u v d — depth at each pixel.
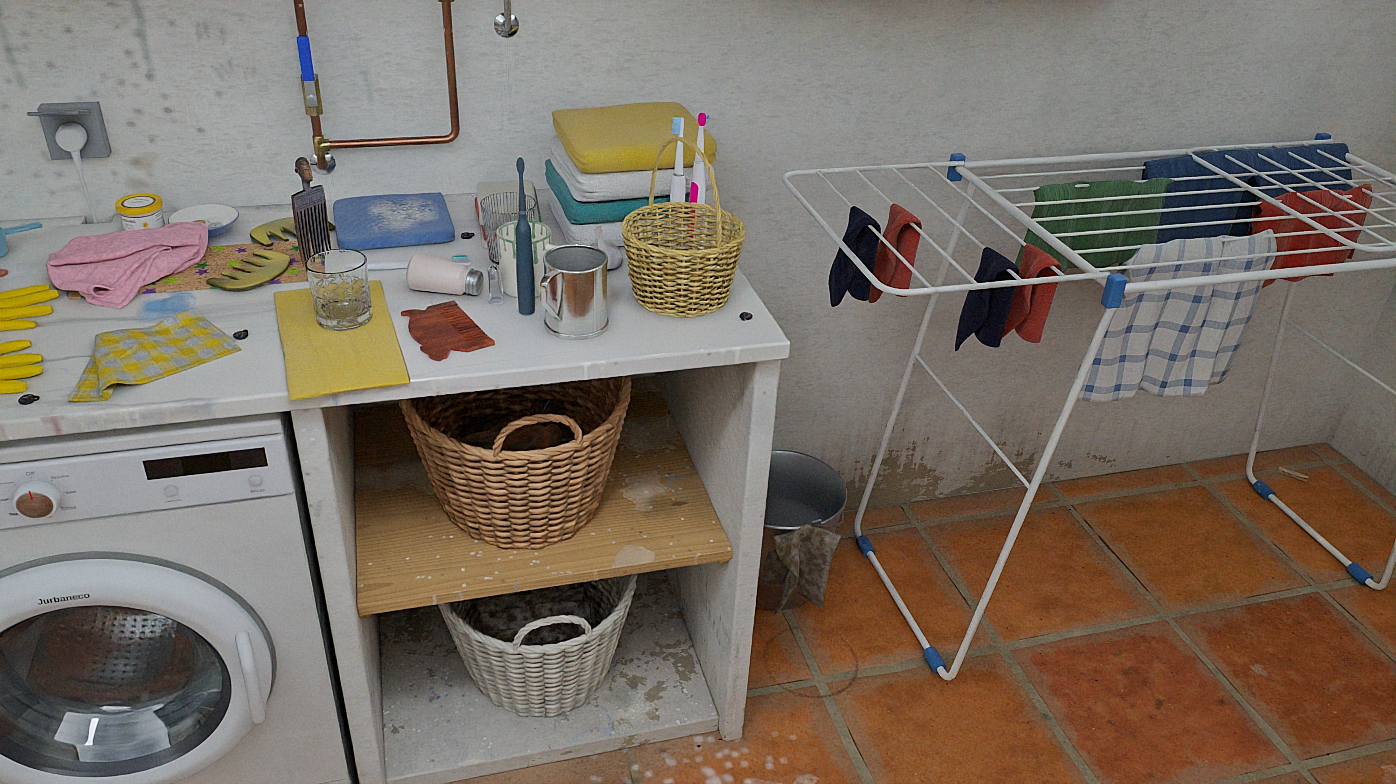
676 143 1.753
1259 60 2.316
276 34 1.763
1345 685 2.275
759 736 2.088
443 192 1.979
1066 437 2.767
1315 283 2.718
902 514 2.691
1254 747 2.124
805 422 2.503
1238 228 2.386
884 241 1.809
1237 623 2.418
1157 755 2.096
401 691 2.088
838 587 2.455
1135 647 2.340
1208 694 2.235
